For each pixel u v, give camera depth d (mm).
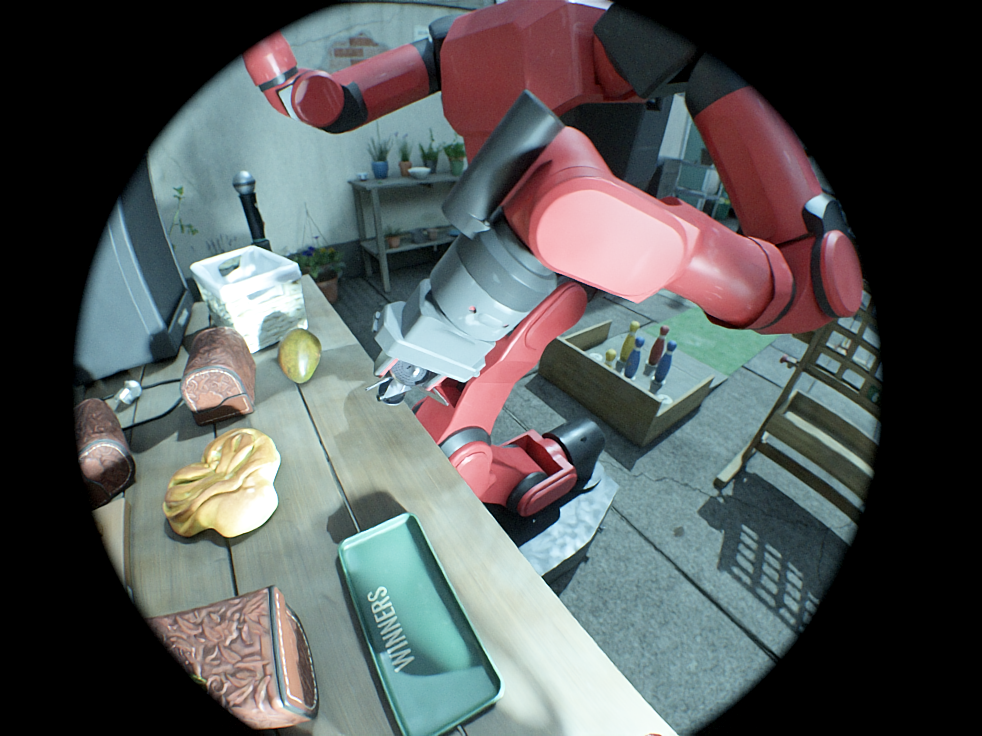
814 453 1050
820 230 255
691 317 2457
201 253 2230
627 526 1191
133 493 405
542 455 1040
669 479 1346
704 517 1209
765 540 1121
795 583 982
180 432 498
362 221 2703
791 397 1202
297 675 224
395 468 458
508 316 283
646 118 458
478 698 263
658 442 1503
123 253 503
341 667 280
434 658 287
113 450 382
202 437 492
